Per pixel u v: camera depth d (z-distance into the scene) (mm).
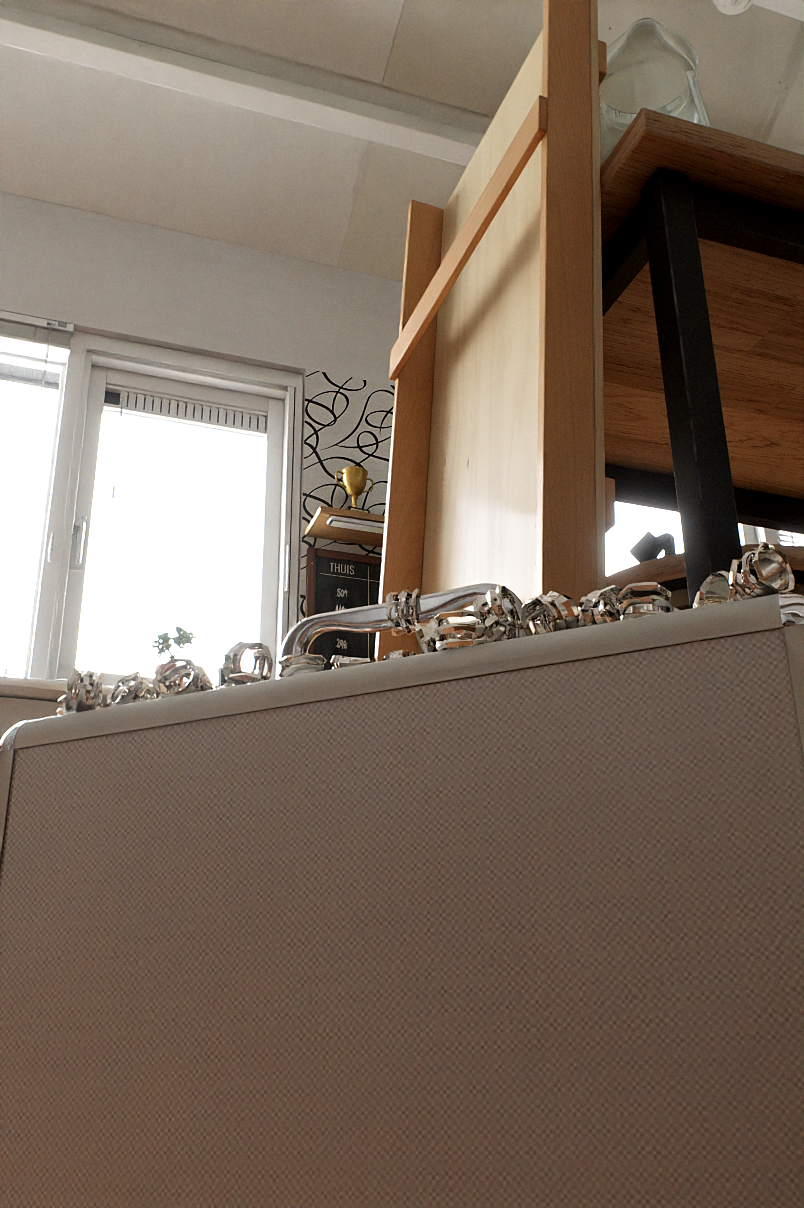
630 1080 403
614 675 459
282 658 550
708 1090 392
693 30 3454
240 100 3198
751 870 412
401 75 3385
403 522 1226
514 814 455
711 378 877
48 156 3349
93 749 551
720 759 431
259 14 3220
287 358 3509
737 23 3465
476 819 461
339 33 3286
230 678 573
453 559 1123
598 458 859
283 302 3583
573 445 855
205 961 487
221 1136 456
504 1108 417
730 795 425
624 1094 402
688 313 896
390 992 450
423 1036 438
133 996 495
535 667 474
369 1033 447
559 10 1042
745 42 3503
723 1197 379
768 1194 374
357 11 3259
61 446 3176
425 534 1227
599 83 1049
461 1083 426
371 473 3453
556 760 456
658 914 420
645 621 464
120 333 3345
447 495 1181
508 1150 411
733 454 1372
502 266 1156
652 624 461
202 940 491
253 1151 449
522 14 3342
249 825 502
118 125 3331
